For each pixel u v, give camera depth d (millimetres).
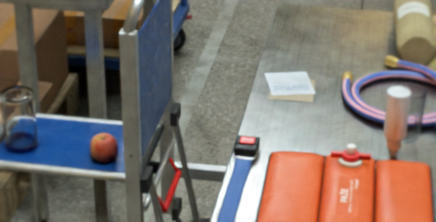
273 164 1760
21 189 3150
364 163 1755
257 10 4540
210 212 3086
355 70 2147
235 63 4038
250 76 3934
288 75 2120
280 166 1747
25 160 2402
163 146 2638
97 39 2682
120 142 2484
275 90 2054
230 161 1806
